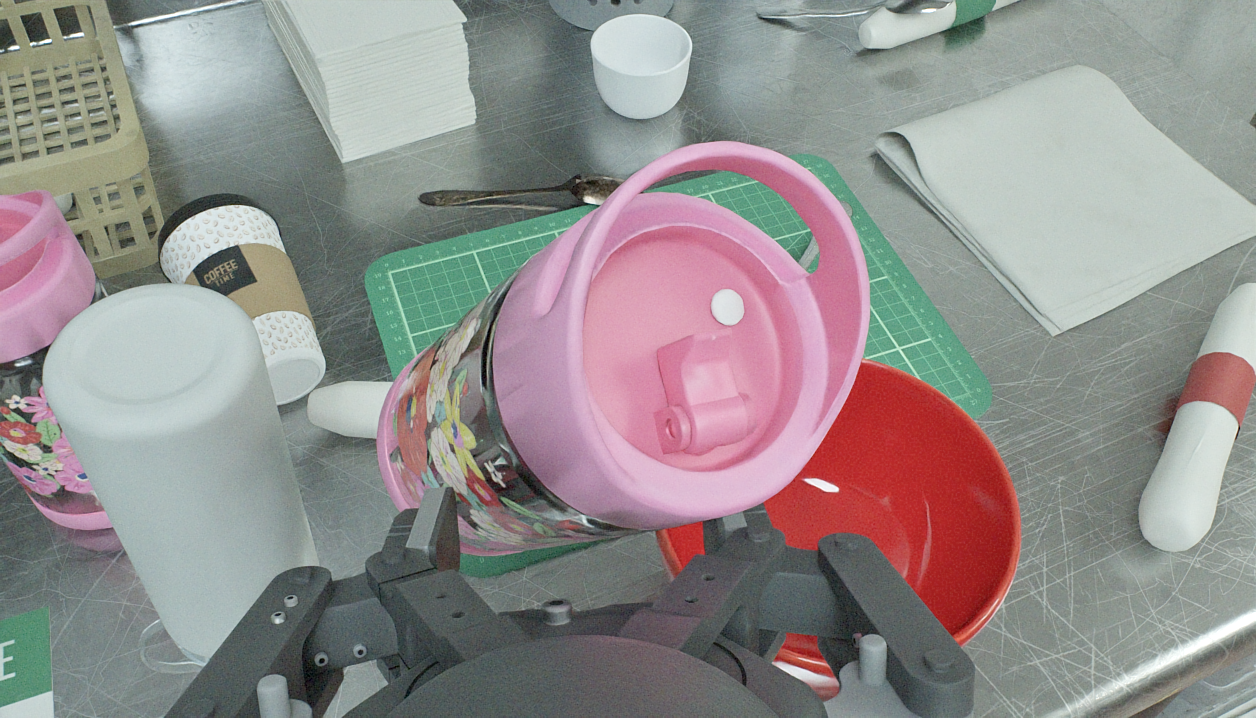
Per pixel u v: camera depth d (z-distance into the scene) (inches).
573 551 20.81
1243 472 22.36
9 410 17.77
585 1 30.54
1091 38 31.64
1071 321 24.69
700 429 8.46
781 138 28.53
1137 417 23.16
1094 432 22.89
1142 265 25.67
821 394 9.11
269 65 29.84
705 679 5.98
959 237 26.38
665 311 9.07
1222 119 29.47
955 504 19.17
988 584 17.35
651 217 8.88
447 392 10.30
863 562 8.93
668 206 9.05
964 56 30.95
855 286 8.76
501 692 5.63
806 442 8.94
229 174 27.10
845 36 31.41
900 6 30.00
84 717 18.62
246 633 8.23
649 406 8.83
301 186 26.90
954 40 31.42
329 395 21.38
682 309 9.14
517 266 25.25
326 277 25.04
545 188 26.59
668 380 8.73
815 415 9.04
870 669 7.76
